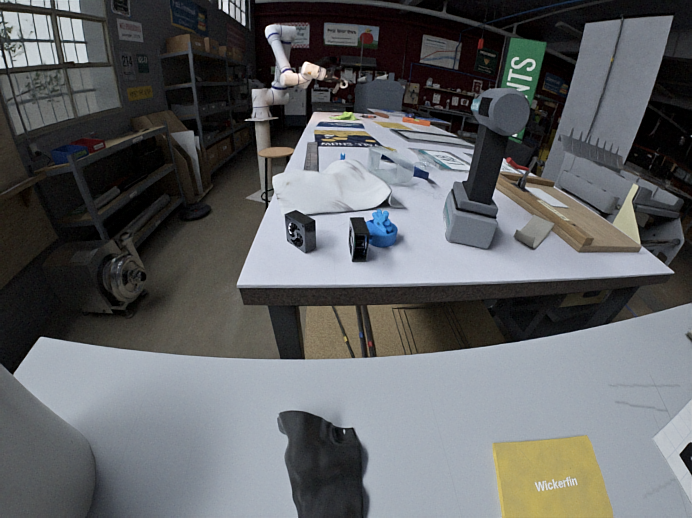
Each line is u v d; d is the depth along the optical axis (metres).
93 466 0.114
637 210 0.599
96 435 0.134
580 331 0.250
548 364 0.216
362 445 0.163
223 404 0.178
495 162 0.319
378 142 1.025
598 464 0.132
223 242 1.953
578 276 0.344
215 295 1.482
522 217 0.512
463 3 4.362
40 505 0.061
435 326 1.116
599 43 1.169
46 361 0.168
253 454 0.151
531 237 0.368
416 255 0.360
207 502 0.120
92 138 1.345
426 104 6.561
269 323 1.349
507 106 0.248
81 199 1.433
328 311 1.160
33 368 0.158
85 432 0.133
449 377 0.210
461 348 1.001
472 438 0.165
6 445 0.056
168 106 2.459
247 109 4.596
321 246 0.365
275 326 0.403
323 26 5.309
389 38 5.591
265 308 1.434
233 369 0.204
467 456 0.154
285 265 0.326
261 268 0.318
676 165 5.261
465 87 6.450
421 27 5.400
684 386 0.167
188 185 2.367
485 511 0.122
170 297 1.431
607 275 0.352
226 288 1.539
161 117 2.101
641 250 0.456
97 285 1.064
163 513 0.107
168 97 2.420
